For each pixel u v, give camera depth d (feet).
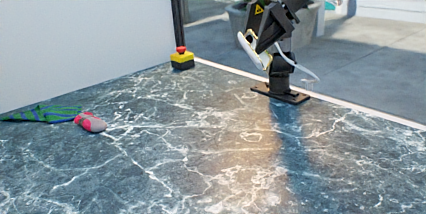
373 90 10.975
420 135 3.006
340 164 2.735
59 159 3.113
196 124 3.487
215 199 2.490
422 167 2.626
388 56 13.533
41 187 2.771
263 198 2.460
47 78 4.297
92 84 4.665
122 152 3.134
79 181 2.802
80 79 4.549
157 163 2.940
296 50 15.040
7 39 3.929
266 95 3.943
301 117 3.447
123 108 3.949
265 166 2.787
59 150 3.249
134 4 4.738
